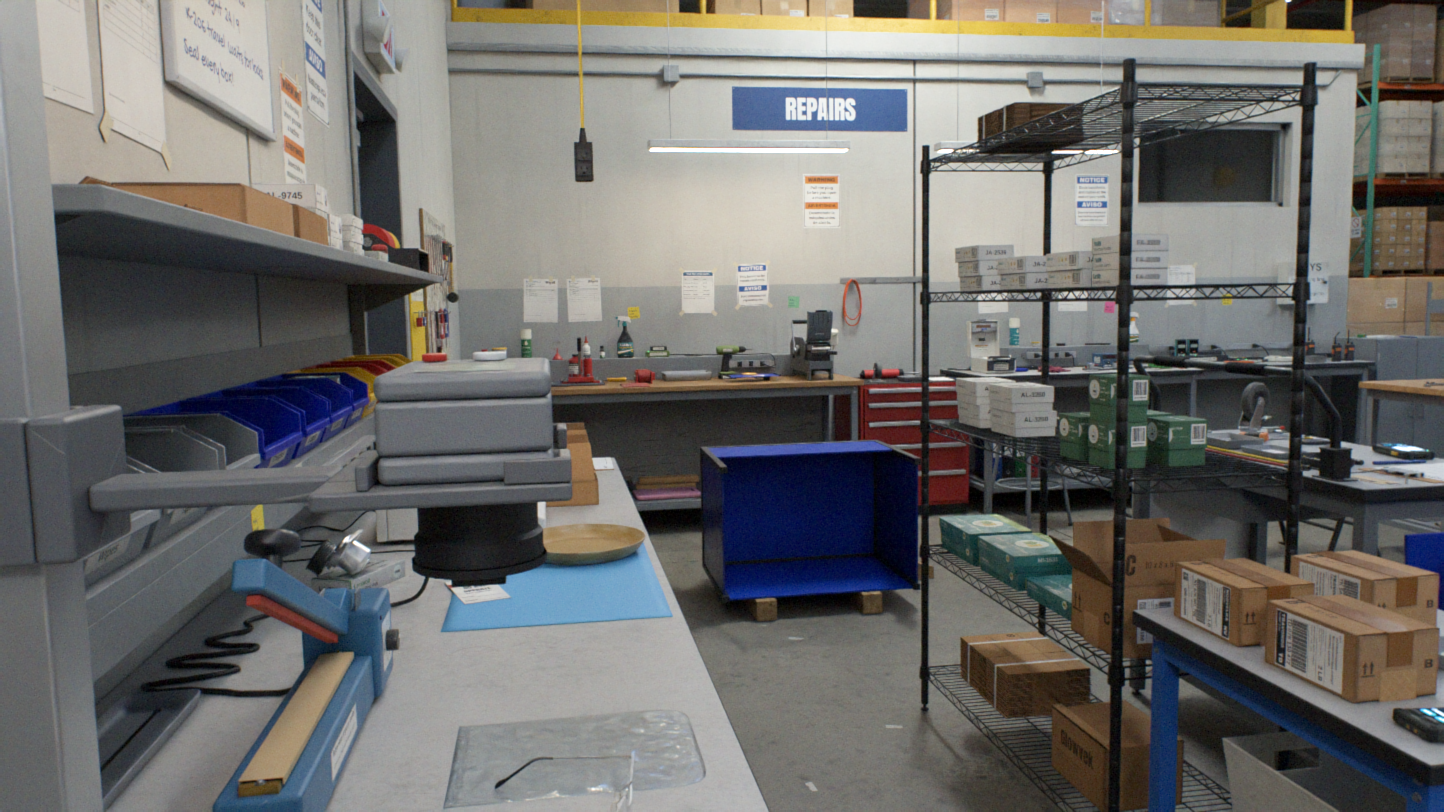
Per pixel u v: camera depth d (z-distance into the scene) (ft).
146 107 4.868
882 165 22.822
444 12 20.814
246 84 6.414
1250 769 6.625
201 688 4.192
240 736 3.766
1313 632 5.771
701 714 3.888
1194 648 6.531
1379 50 65.284
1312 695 5.642
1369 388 17.958
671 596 5.457
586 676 4.308
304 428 5.250
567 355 22.102
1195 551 7.605
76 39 4.156
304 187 5.675
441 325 16.483
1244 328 24.652
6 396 1.377
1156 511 11.732
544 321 21.951
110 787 3.352
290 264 5.152
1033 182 23.432
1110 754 7.560
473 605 5.339
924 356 11.069
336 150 9.367
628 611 5.185
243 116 6.278
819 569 16.270
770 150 20.558
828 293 22.905
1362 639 5.471
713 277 22.449
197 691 4.053
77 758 1.480
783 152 22.435
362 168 13.001
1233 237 24.374
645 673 4.330
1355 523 8.438
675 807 3.176
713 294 22.485
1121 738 8.263
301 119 8.016
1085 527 8.269
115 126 4.501
